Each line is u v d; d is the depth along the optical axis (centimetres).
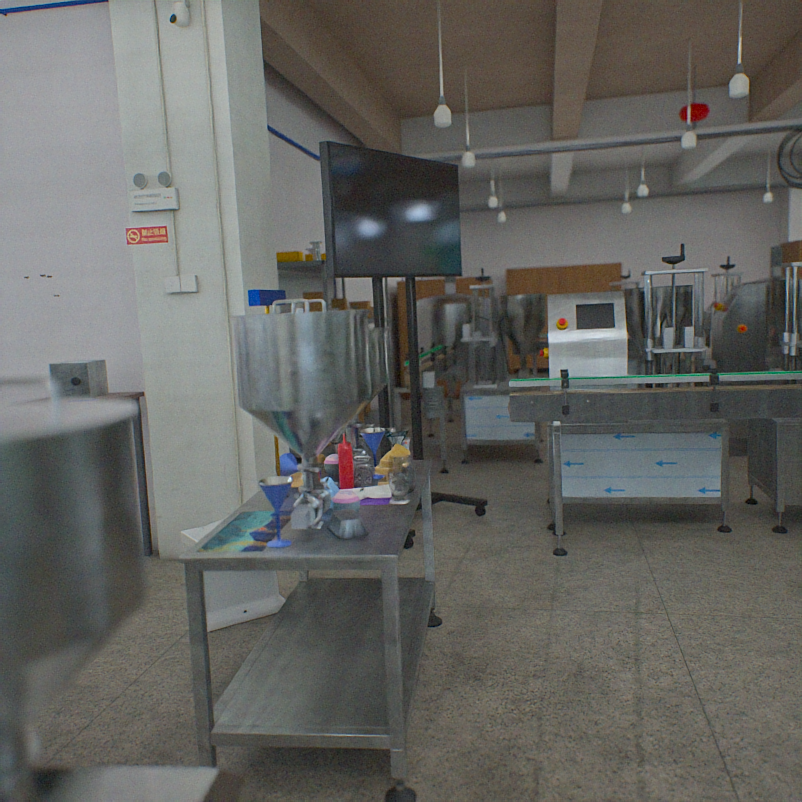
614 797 220.6
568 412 421.2
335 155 421.8
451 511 521.0
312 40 594.0
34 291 461.5
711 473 449.9
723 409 411.6
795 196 1378.7
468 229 1568.4
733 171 1403.0
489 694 279.5
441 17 620.8
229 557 217.8
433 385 611.0
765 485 468.8
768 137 1206.8
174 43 409.5
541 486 577.5
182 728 267.4
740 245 1478.0
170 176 415.2
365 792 227.7
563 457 464.6
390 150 926.9
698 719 258.1
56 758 254.1
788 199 1388.7
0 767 95.6
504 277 1566.9
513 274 1401.4
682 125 893.5
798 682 279.5
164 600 386.0
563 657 305.1
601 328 457.2
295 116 716.2
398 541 224.2
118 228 446.6
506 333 672.0
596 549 430.6
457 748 247.3
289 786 232.3
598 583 380.4
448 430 844.1
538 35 675.5
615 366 454.8
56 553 83.9
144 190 418.1
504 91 851.0
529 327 658.0
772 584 370.3
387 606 215.1
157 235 424.4
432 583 334.7
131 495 95.1
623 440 456.8
